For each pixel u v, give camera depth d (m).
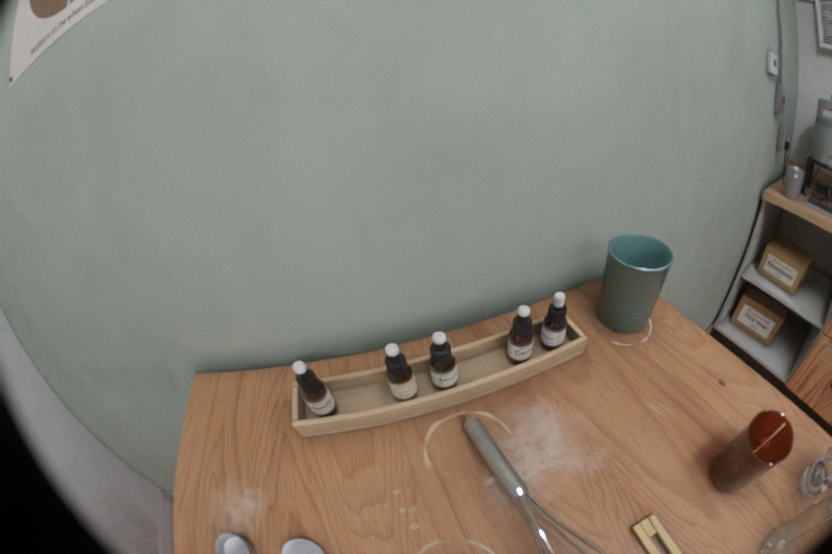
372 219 0.373
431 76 0.337
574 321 0.459
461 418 0.317
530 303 0.531
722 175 0.683
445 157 0.379
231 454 0.222
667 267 0.360
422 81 0.336
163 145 0.243
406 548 0.160
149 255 0.268
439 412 0.326
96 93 0.172
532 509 0.184
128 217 0.241
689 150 0.570
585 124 0.437
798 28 0.765
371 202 0.365
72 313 0.202
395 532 0.177
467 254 0.442
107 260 0.235
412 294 0.433
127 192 0.233
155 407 0.321
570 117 0.423
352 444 0.277
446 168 0.384
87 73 0.154
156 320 0.292
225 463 0.206
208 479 0.174
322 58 0.288
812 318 0.655
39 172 0.132
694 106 0.531
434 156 0.373
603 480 0.215
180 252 0.287
